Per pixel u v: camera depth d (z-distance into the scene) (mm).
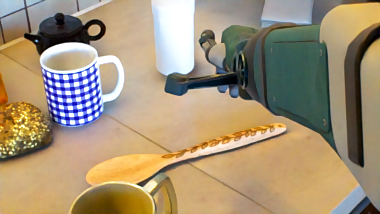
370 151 256
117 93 984
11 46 1147
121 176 848
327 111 303
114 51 1128
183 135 929
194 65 1086
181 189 836
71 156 894
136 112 977
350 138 274
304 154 890
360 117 263
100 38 1116
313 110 329
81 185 845
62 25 1067
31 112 917
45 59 939
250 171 863
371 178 257
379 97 243
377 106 245
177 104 993
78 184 846
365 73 256
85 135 932
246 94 591
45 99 1009
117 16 1236
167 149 904
